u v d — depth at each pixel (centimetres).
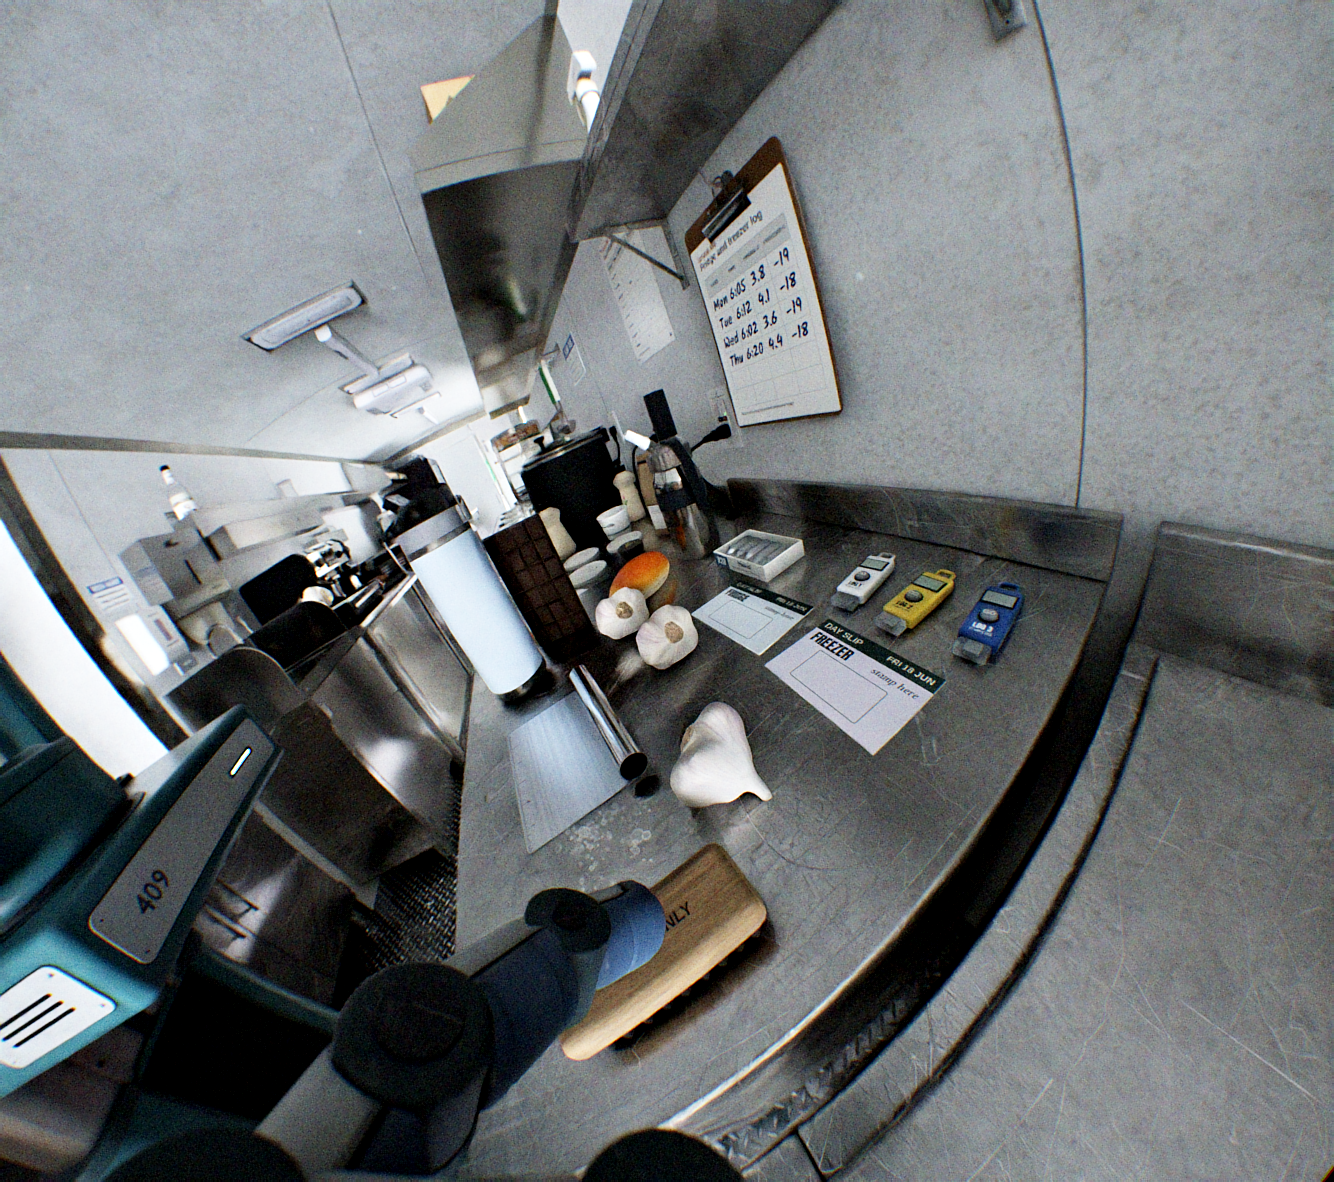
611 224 46.1
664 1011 12.8
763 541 49.2
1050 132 12.4
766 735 25.3
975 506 30.0
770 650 33.2
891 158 21.8
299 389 138.1
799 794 20.4
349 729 101.6
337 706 101.1
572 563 86.9
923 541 37.6
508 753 33.7
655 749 28.1
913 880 13.8
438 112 41.6
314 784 93.3
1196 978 5.5
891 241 26.2
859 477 44.4
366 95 42.8
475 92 39.0
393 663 147.8
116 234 32.3
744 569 46.9
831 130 24.1
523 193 56.5
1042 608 22.7
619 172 34.6
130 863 11.3
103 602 57.3
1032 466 24.9
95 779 12.7
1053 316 18.5
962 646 23.9
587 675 36.5
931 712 20.9
